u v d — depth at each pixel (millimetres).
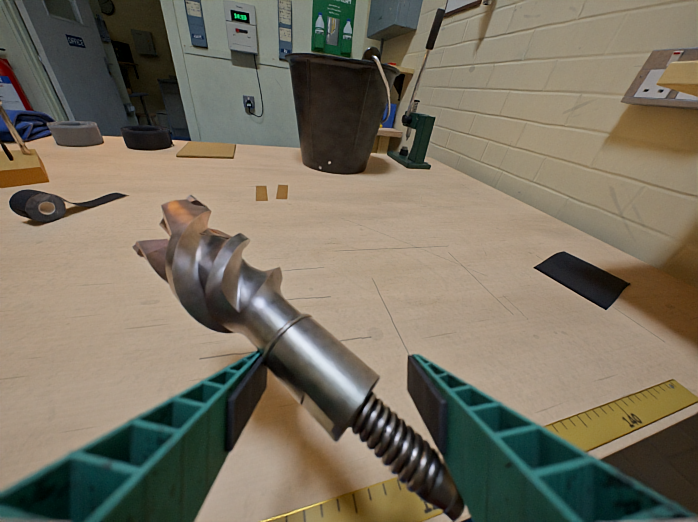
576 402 204
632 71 479
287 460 151
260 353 92
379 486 145
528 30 674
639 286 374
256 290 95
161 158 627
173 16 1557
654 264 465
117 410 162
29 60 1512
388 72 562
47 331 202
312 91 562
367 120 611
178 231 103
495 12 771
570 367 234
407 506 139
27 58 1505
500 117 777
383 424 71
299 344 81
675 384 228
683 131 421
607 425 189
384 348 228
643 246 479
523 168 713
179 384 181
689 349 271
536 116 668
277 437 161
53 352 188
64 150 596
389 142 1551
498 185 798
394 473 67
